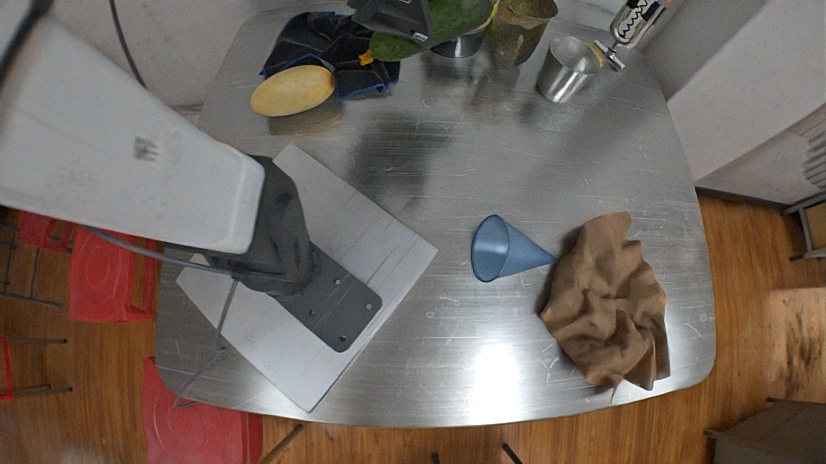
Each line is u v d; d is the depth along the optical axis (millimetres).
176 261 180
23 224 579
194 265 190
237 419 509
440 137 371
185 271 298
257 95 323
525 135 377
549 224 347
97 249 580
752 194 1126
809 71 248
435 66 402
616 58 413
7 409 703
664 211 361
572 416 956
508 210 350
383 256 312
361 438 920
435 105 383
